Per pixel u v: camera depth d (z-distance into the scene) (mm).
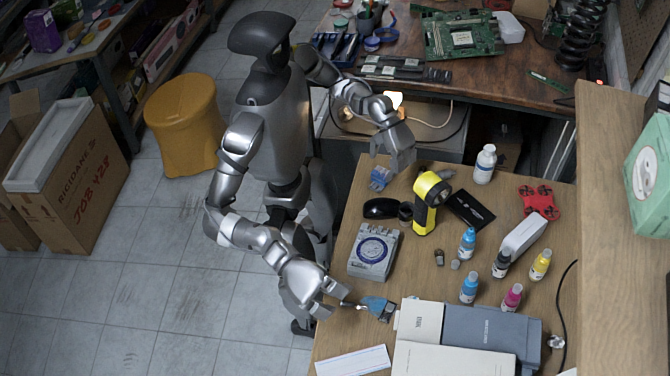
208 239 1973
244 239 959
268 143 995
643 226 618
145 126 2082
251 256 1990
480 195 1377
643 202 605
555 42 1414
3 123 1891
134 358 1757
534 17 1439
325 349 1166
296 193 1271
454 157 1627
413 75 1242
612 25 1383
